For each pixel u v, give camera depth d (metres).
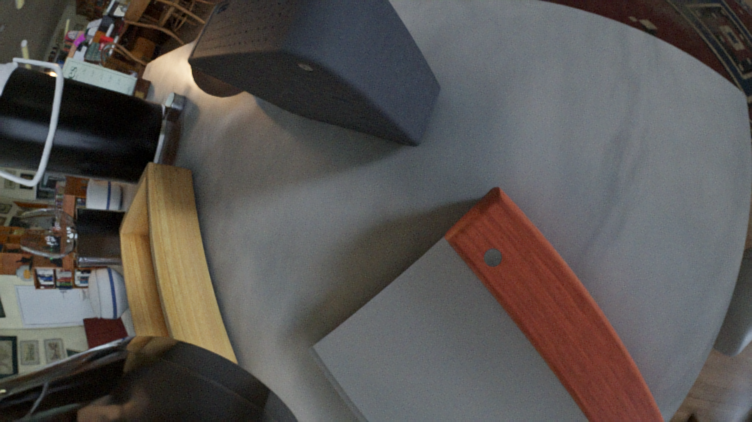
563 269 0.082
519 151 0.111
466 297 0.108
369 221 0.143
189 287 0.184
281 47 0.058
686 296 0.065
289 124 0.176
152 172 0.193
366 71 0.072
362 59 0.068
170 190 0.204
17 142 0.108
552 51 0.102
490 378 0.099
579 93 0.097
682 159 0.070
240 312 0.191
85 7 3.342
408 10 0.140
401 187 0.136
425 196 0.130
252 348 0.183
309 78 0.073
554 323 0.082
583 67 0.095
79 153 0.196
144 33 2.321
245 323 0.187
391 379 0.120
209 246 0.215
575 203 0.098
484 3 0.119
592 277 0.092
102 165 0.233
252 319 0.183
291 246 0.168
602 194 0.092
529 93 0.109
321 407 0.151
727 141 0.051
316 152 0.163
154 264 0.169
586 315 0.076
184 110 0.272
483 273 0.096
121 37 1.698
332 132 0.159
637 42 0.078
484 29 0.119
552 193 0.103
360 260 0.144
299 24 0.057
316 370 0.154
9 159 0.105
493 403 0.096
